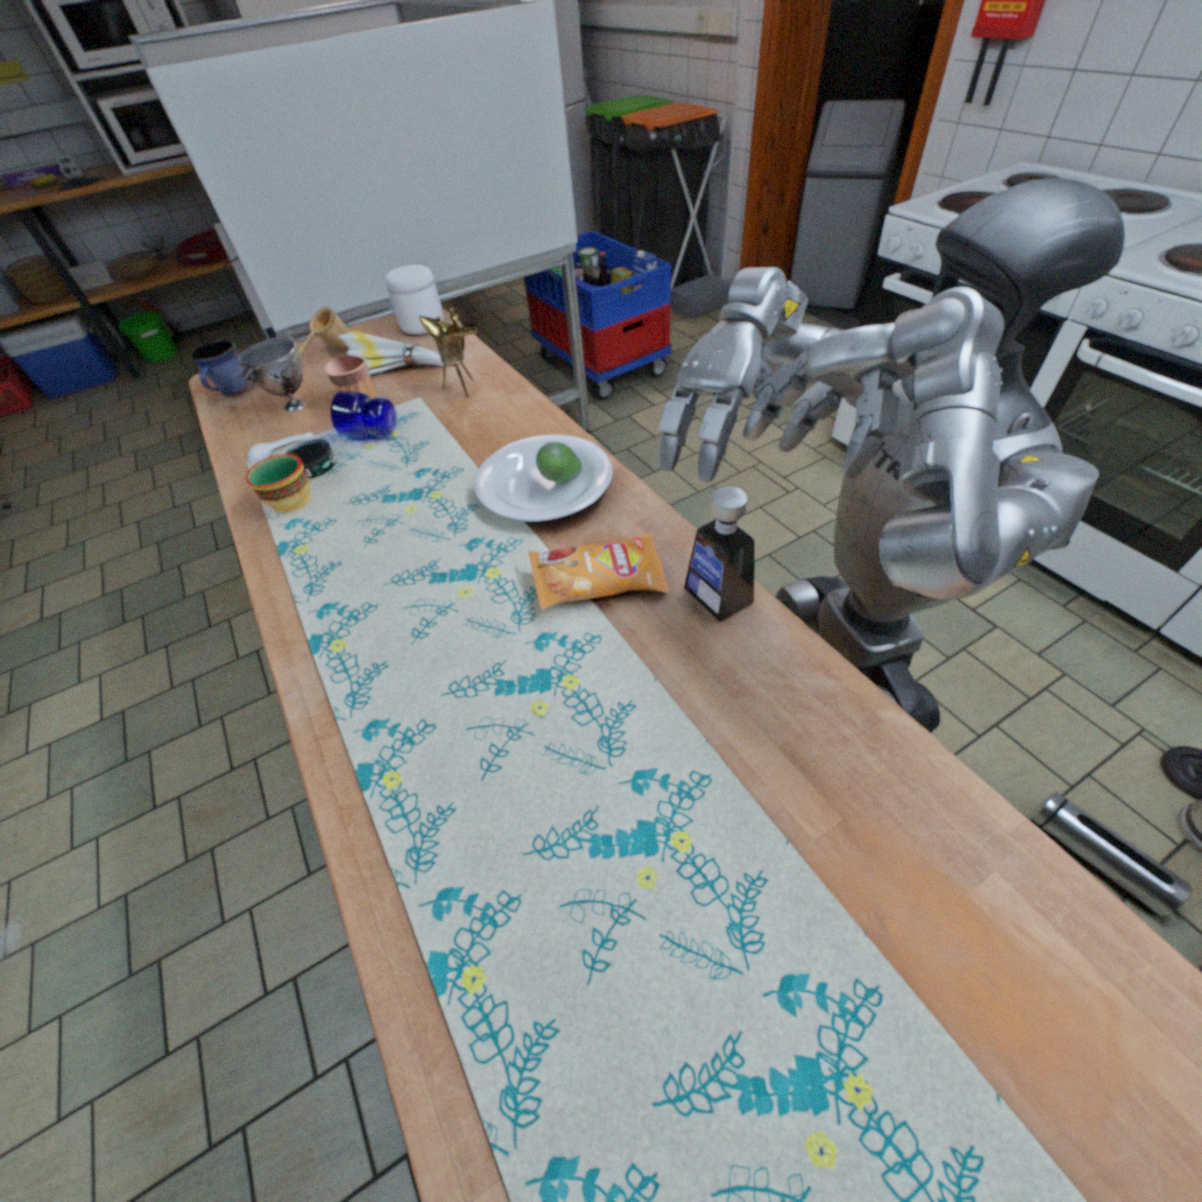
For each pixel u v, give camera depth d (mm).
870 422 537
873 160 2688
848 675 729
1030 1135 450
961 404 455
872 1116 465
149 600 2181
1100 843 1289
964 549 432
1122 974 512
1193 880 1299
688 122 2838
